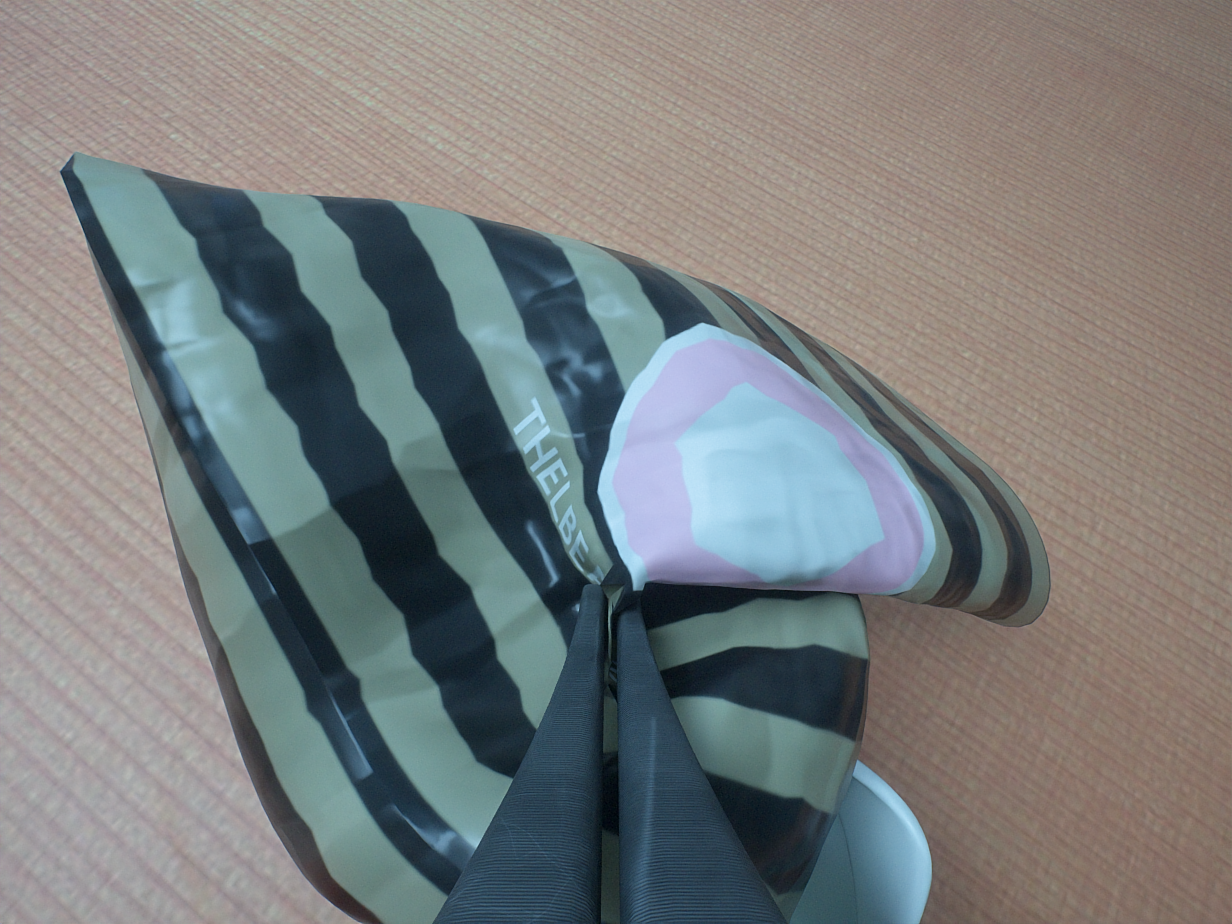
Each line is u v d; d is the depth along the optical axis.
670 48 0.363
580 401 0.137
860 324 0.293
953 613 0.239
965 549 0.141
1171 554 0.259
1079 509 0.263
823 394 0.147
